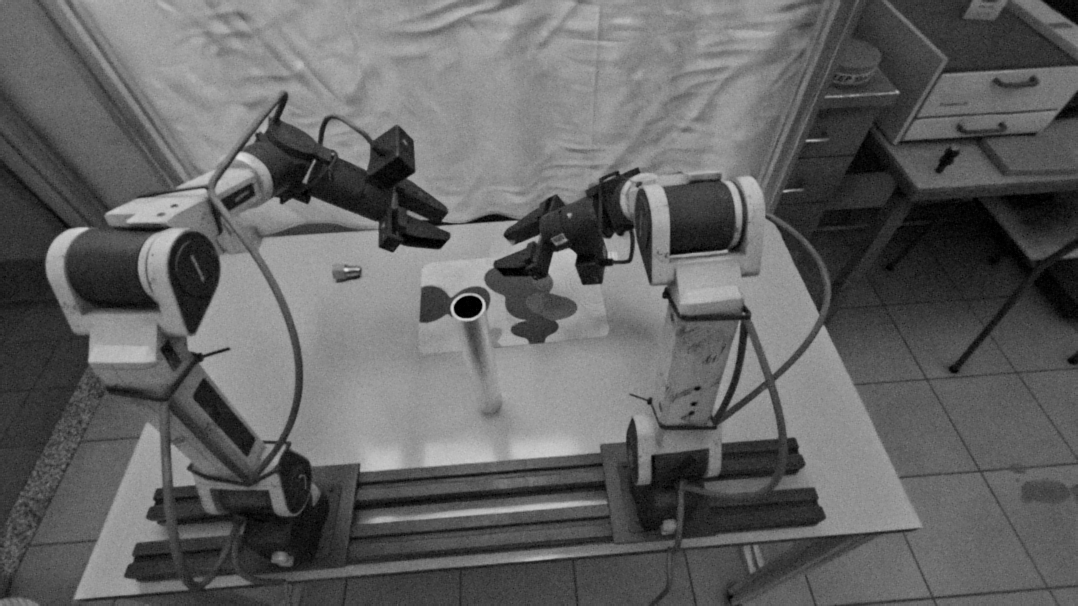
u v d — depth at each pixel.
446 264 0.993
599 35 0.793
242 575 0.574
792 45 0.830
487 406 0.788
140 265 0.383
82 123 1.544
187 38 0.766
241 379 0.854
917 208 2.068
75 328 0.403
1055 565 1.367
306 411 0.816
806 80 0.822
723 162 1.003
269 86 0.826
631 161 0.983
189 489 0.706
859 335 1.812
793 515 0.669
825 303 0.508
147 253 0.384
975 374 1.710
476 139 0.933
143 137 0.821
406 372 0.855
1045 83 1.140
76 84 1.451
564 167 1.004
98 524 1.483
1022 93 1.156
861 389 1.687
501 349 0.878
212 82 0.821
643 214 0.428
